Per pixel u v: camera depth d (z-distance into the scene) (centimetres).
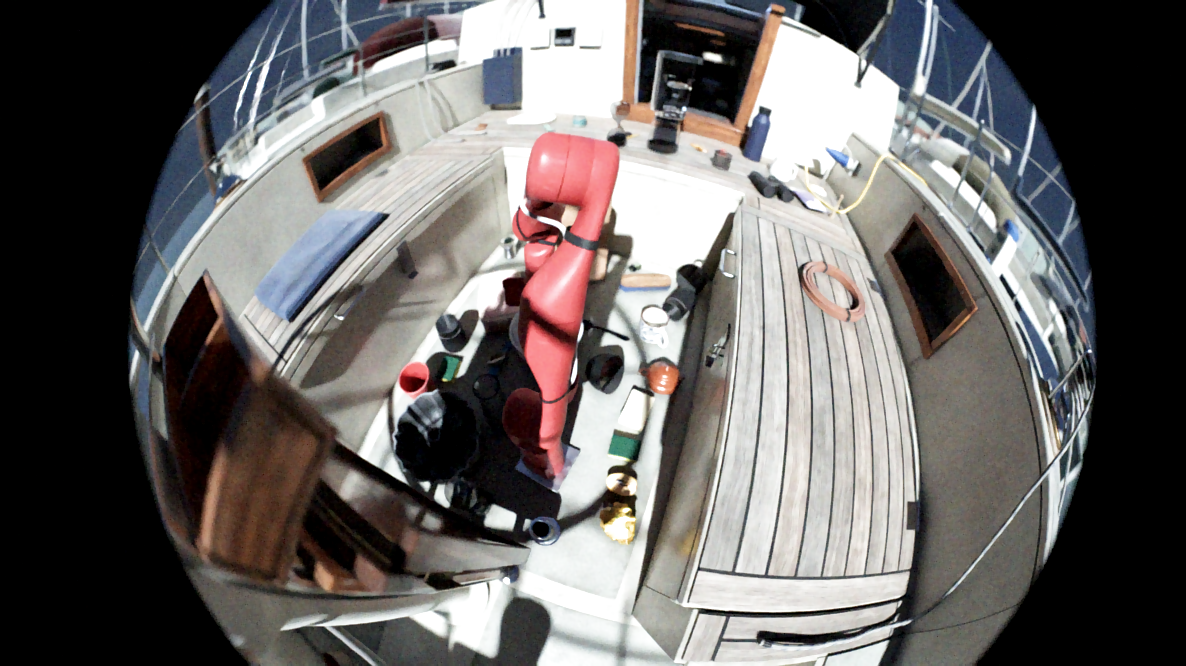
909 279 68.8
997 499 16.9
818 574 32.4
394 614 28.5
